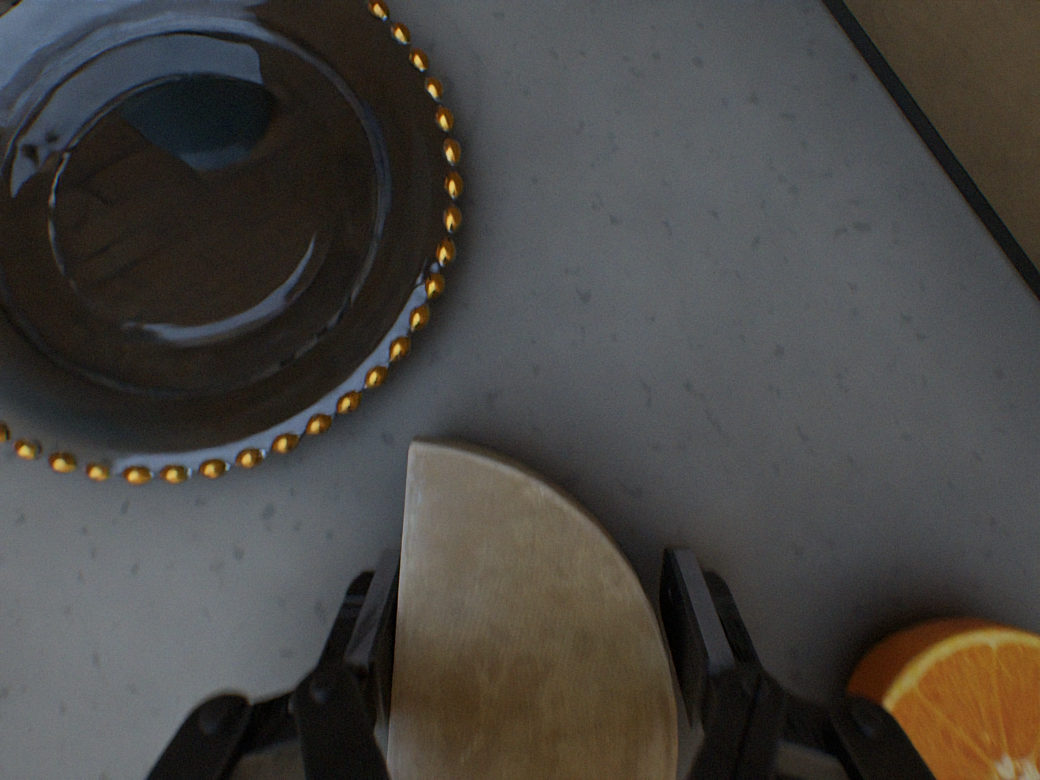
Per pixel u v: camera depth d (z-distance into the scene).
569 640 0.133
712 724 0.103
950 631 0.134
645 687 0.133
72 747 0.155
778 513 0.166
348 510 0.164
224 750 0.099
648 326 0.172
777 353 0.171
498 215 0.175
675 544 0.164
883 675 0.134
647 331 0.171
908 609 0.164
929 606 0.164
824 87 0.182
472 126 0.178
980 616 0.164
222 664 0.158
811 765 0.104
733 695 0.108
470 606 0.133
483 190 0.175
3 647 0.158
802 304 0.173
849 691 0.145
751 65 0.182
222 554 0.162
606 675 0.133
